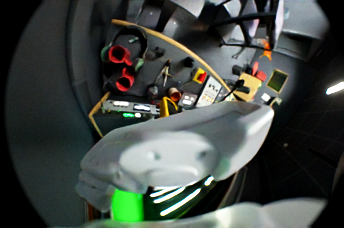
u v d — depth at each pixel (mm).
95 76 224
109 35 117
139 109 340
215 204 213
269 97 1156
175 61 373
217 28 539
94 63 174
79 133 129
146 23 401
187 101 592
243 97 1813
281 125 737
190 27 597
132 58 259
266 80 1185
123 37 161
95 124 172
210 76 527
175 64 387
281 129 718
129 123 264
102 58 142
